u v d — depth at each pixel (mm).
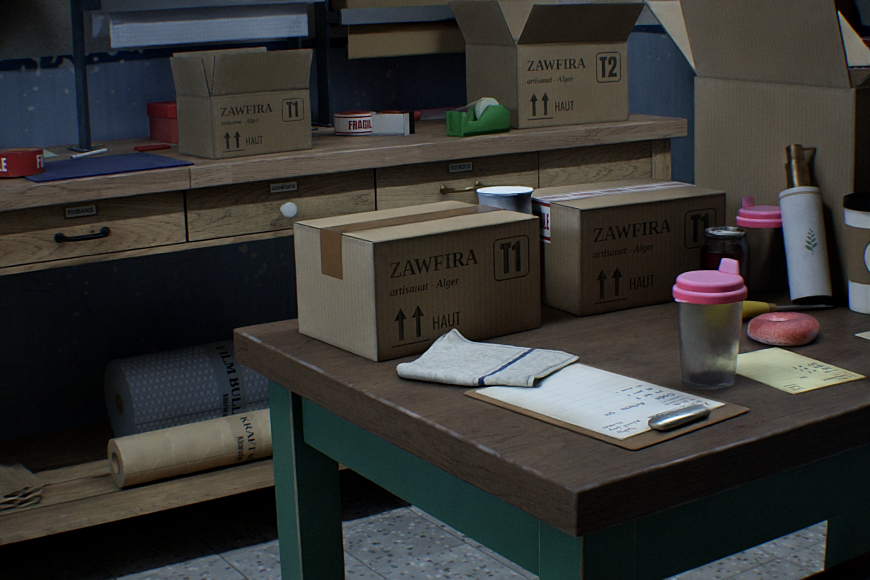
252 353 1639
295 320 1714
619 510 1135
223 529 3136
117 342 3390
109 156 2886
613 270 1699
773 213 1743
